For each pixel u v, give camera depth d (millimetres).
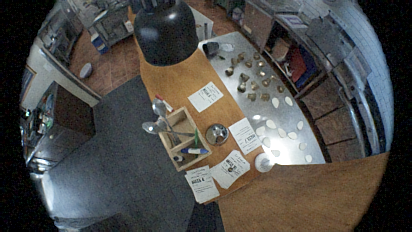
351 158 911
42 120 730
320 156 684
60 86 997
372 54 512
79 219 901
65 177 1342
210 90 555
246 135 498
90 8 1292
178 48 349
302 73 1420
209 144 490
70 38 2368
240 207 278
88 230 554
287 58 1703
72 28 2136
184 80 575
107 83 1932
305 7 1206
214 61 911
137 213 1305
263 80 820
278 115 783
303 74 1452
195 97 546
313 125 1664
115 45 2254
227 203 346
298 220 116
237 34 1012
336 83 948
